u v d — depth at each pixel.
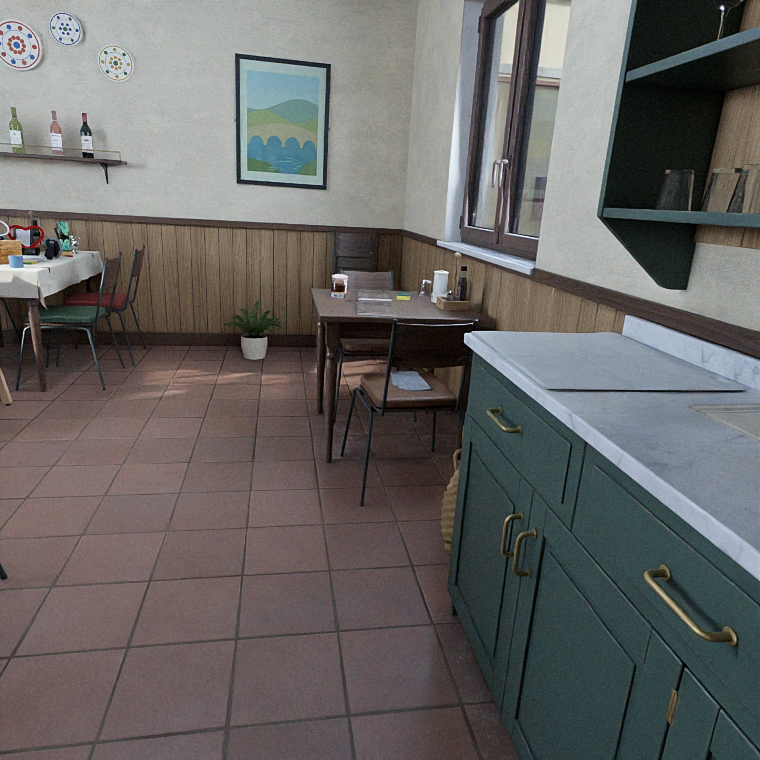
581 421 0.984
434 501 2.549
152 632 1.712
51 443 2.899
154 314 4.715
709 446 0.903
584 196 1.978
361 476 2.740
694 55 1.084
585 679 1.015
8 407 3.322
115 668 1.579
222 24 4.188
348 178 4.647
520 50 2.763
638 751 0.863
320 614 1.824
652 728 0.831
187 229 4.562
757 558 0.624
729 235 1.327
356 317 2.599
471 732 1.451
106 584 1.908
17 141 4.107
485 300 2.920
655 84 1.303
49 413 3.269
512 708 1.322
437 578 2.029
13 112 4.070
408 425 3.394
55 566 1.982
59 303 4.571
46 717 1.427
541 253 2.298
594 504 0.973
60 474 2.599
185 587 1.910
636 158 1.357
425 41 4.134
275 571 2.017
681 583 0.765
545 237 2.264
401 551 2.173
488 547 1.481
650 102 1.324
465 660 1.675
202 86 4.284
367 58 4.410
